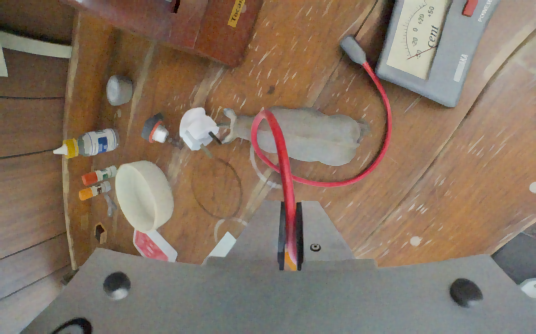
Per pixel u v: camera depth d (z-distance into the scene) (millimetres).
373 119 198
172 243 357
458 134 169
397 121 190
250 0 189
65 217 425
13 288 409
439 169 183
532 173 147
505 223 163
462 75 138
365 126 190
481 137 160
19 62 231
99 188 383
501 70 142
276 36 214
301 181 227
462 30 130
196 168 294
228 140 205
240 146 260
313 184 227
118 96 297
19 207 328
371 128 201
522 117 142
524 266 216
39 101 272
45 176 343
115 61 323
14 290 414
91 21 254
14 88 241
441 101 152
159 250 352
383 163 203
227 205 287
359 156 211
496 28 136
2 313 426
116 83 294
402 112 186
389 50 157
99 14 123
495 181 161
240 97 246
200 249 330
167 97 288
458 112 165
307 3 194
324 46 199
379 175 207
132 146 343
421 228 200
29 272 418
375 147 203
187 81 269
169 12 166
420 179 193
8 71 228
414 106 181
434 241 197
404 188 200
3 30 204
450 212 185
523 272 218
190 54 259
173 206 331
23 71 238
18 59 229
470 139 165
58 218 417
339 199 228
